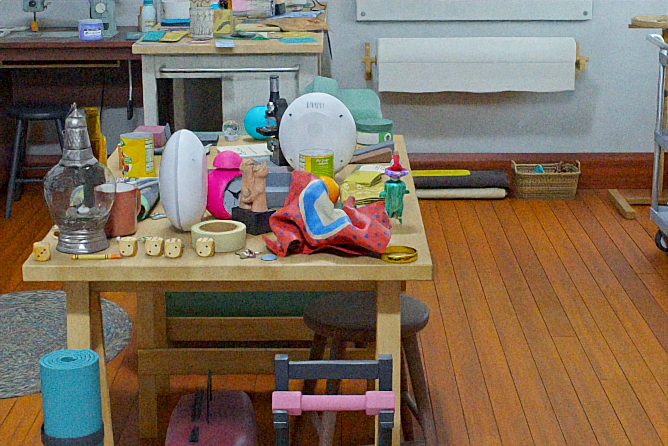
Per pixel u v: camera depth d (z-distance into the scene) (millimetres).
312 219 2441
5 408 3607
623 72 5909
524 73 5663
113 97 5915
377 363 2256
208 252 2420
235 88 4522
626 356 3964
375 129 3368
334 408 2228
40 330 4206
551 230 5350
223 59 4497
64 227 2441
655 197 5001
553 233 5306
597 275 4755
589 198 5863
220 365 3385
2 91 5740
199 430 2997
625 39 5870
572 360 3935
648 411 3561
